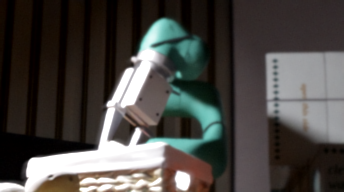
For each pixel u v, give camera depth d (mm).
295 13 3716
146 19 3843
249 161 3582
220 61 3737
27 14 3898
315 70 2098
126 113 1614
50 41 3838
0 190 1033
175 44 1634
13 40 3851
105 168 1264
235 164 3609
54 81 3807
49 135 3745
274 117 2095
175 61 1635
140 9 3843
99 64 3792
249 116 3628
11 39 3851
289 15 3717
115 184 1257
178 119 3722
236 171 3578
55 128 3765
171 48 1631
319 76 2092
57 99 3796
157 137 3680
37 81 3800
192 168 1275
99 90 3761
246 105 3641
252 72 3672
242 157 3589
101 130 3716
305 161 2051
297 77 2105
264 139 3598
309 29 3692
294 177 2163
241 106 3642
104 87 3763
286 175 2149
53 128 3760
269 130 2091
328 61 2094
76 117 3739
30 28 3885
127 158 1246
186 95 1858
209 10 3831
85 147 3270
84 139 3739
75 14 3846
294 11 3719
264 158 3579
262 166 3571
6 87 3803
